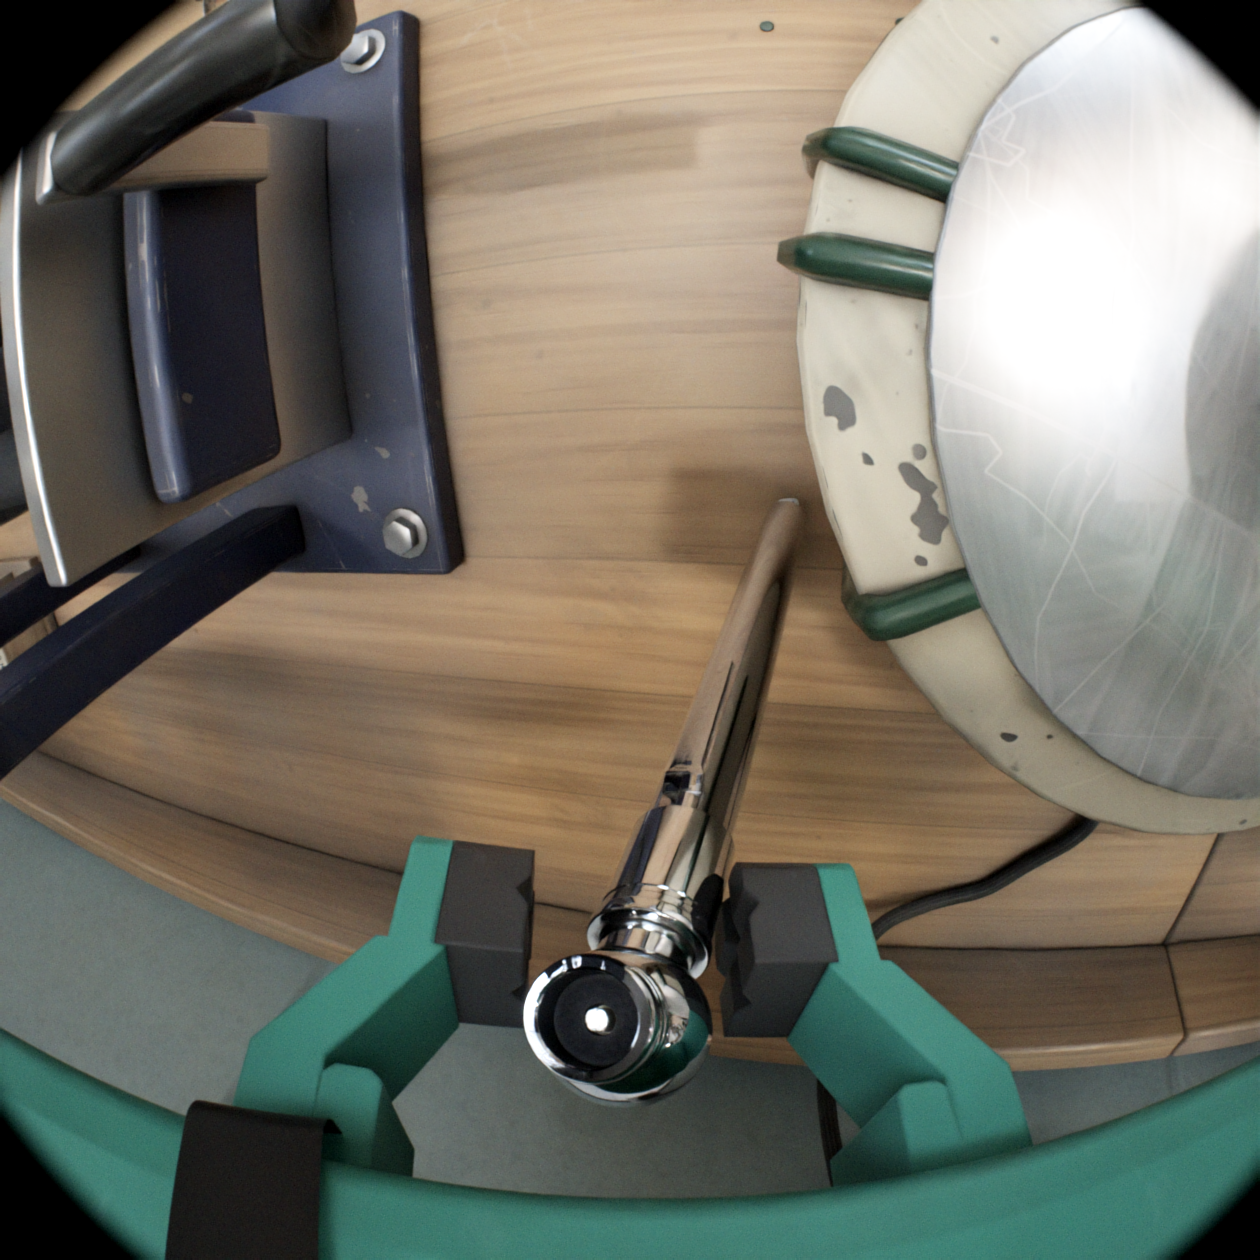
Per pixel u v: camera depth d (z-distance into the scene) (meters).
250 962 0.349
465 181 0.200
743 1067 0.296
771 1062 0.276
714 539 0.241
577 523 0.250
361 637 0.298
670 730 0.280
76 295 0.114
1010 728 0.102
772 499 0.230
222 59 0.062
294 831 0.382
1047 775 0.104
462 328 0.226
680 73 0.170
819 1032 0.077
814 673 0.254
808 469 0.222
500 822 0.328
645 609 0.259
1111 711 0.088
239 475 0.187
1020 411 0.074
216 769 0.379
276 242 0.180
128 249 0.120
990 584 0.086
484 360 0.230
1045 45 0.052
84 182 0.079
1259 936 0.253
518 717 0.296
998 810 0.261
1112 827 0.252
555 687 0.284
